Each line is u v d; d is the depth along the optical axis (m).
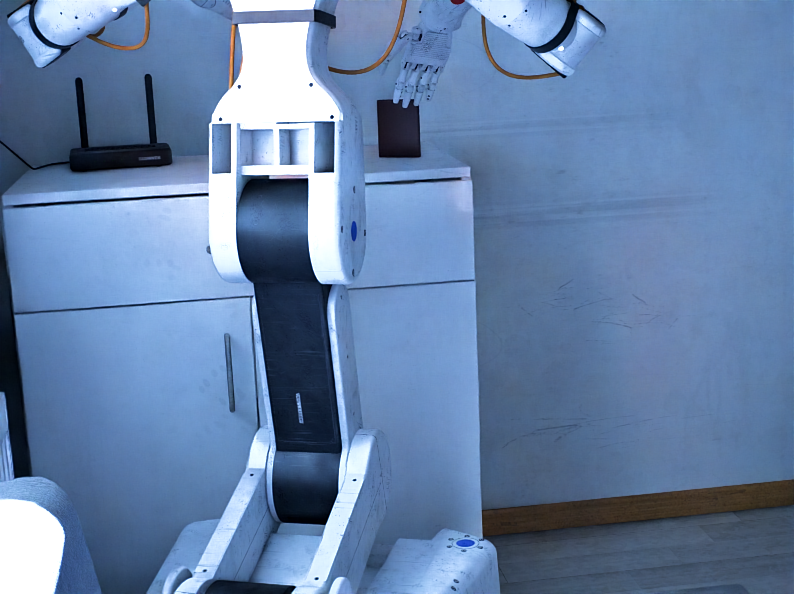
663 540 2.981
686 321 3.017
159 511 2.294
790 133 2.957
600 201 2.922
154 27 2.694
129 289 2.201
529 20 1.864
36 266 2.169
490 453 3.013
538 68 2.836
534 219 2.908
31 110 2.692
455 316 2.300
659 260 2.974
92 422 2.241
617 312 2.986
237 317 2.240
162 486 2.285
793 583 2.739
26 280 2.172
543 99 2.852
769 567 2.819
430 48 2.286
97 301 2.198
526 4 1.847
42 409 2.223
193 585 1.772
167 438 2.268
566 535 3.031
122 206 2.170
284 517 2.039
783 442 3.123
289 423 1.998
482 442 3.004
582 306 2.970
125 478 2.272
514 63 2.825
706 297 3.012
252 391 2.273
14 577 0.876
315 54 1.851
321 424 1.985
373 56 2.775
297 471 2.003
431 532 2.382
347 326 1.980
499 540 3.019
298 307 1.911
